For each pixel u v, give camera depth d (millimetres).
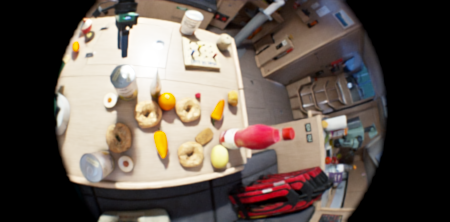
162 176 321
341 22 684
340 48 995
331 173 634
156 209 430
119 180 241
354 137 839
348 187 722
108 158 217
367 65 884
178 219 473
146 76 367
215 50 539
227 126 498
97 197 278
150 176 301
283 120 2058
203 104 464
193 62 457
